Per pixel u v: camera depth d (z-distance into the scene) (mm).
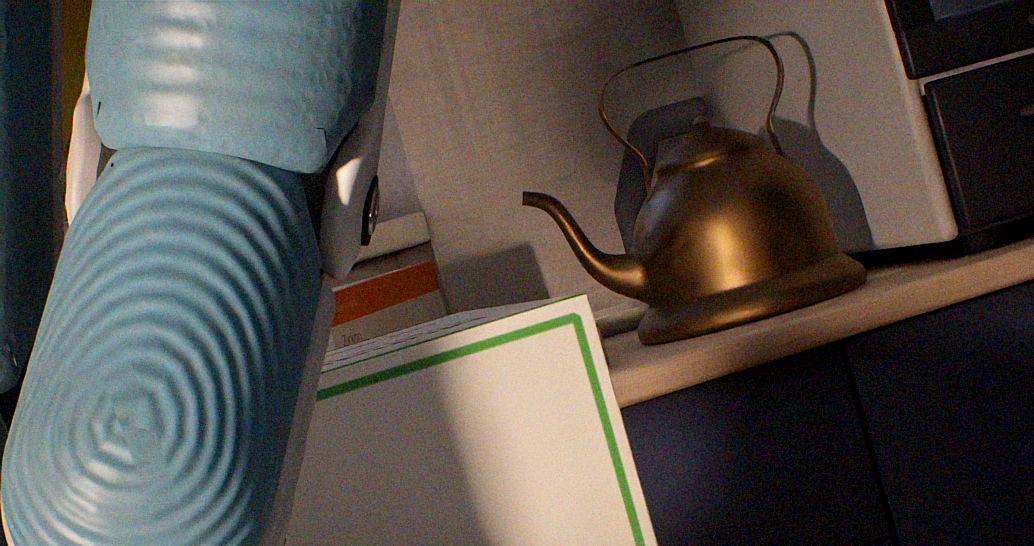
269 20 109
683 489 2243
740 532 2258
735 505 2256
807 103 2598
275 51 109
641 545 586
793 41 2584
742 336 2230
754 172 2355
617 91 2947
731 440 2254
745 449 2258
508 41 2912
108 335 105
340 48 111
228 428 104
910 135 2387
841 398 2281
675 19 2964
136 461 102
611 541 583
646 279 2386
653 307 2404
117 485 102
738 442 2256
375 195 115
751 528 2260
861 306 2257
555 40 2927
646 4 2955
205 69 109
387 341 625
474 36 2901
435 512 571
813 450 2275
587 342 582
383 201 3059
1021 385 2328
